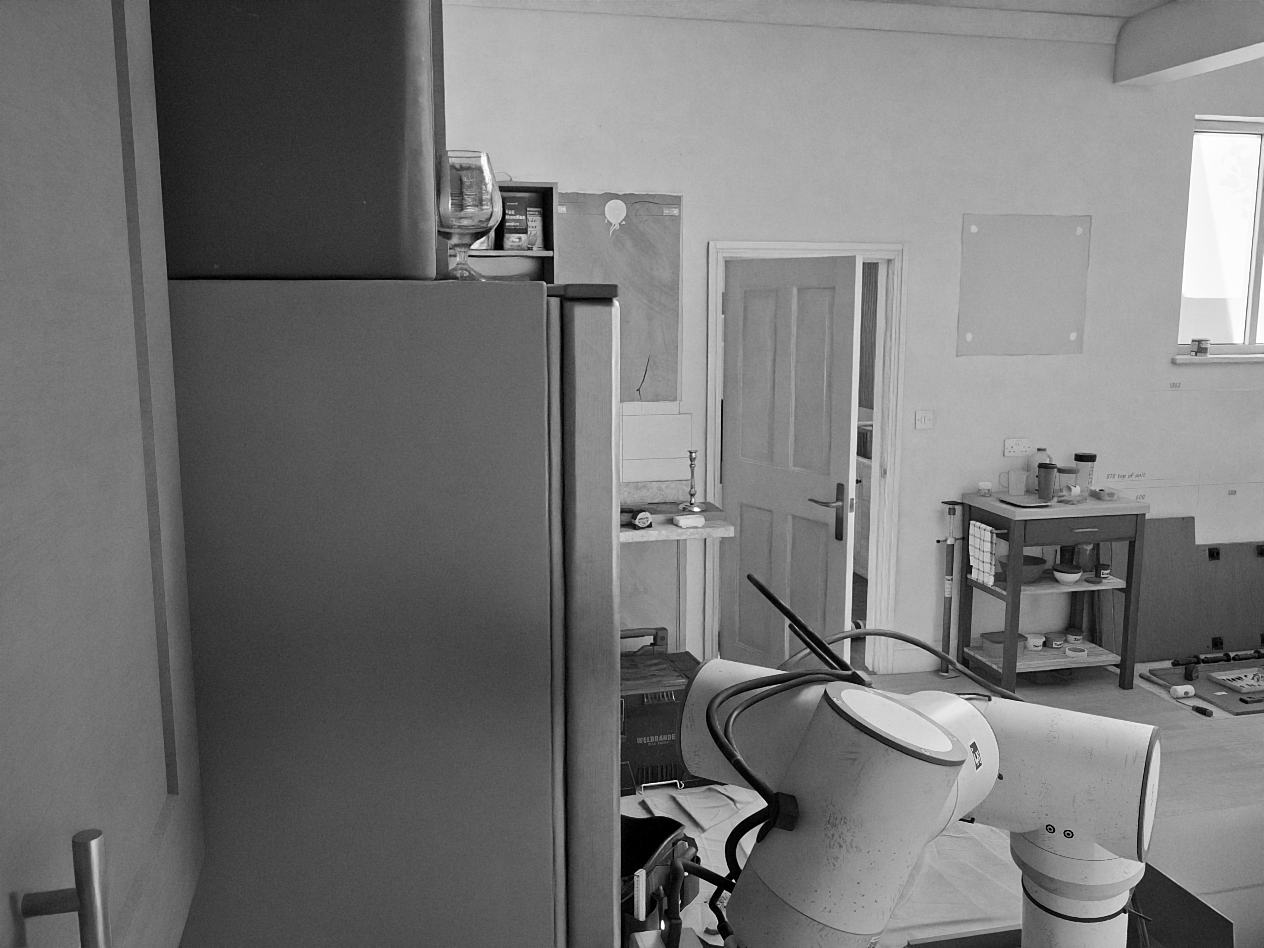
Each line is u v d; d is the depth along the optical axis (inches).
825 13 191.08
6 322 18.27
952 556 209.55
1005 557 210.23
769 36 190.31
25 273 20.32
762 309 187.46
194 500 36.45
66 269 23.12
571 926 42.17
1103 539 199.86
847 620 177.57
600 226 188.67
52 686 21.02
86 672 23.49
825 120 194.90
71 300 23.42
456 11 177.93
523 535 39.21
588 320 38.57
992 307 207.96
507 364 38.15
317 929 39.68
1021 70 202.01
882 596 211.49
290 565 37.49
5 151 19.44
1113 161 209.15
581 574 39.93
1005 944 112.33
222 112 35.49
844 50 193.75
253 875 38.84
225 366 36.04
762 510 192.62
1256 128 221.25
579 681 40.54
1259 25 172.52
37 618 20.25
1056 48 202.94
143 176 30.21
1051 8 195.04
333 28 35.93
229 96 35.47
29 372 20.33
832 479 176.78
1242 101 213.57
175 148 35.31
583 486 39.44
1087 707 197.01
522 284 37.86
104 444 25.83
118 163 28.46
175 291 35.34
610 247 189.62
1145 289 214.97
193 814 34.26
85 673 23.40
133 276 29.47
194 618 37.03
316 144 36.34
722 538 201.99
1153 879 76.23
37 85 21.53
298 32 35.69
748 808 157.02
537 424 38.72
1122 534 200.21
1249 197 224.63
